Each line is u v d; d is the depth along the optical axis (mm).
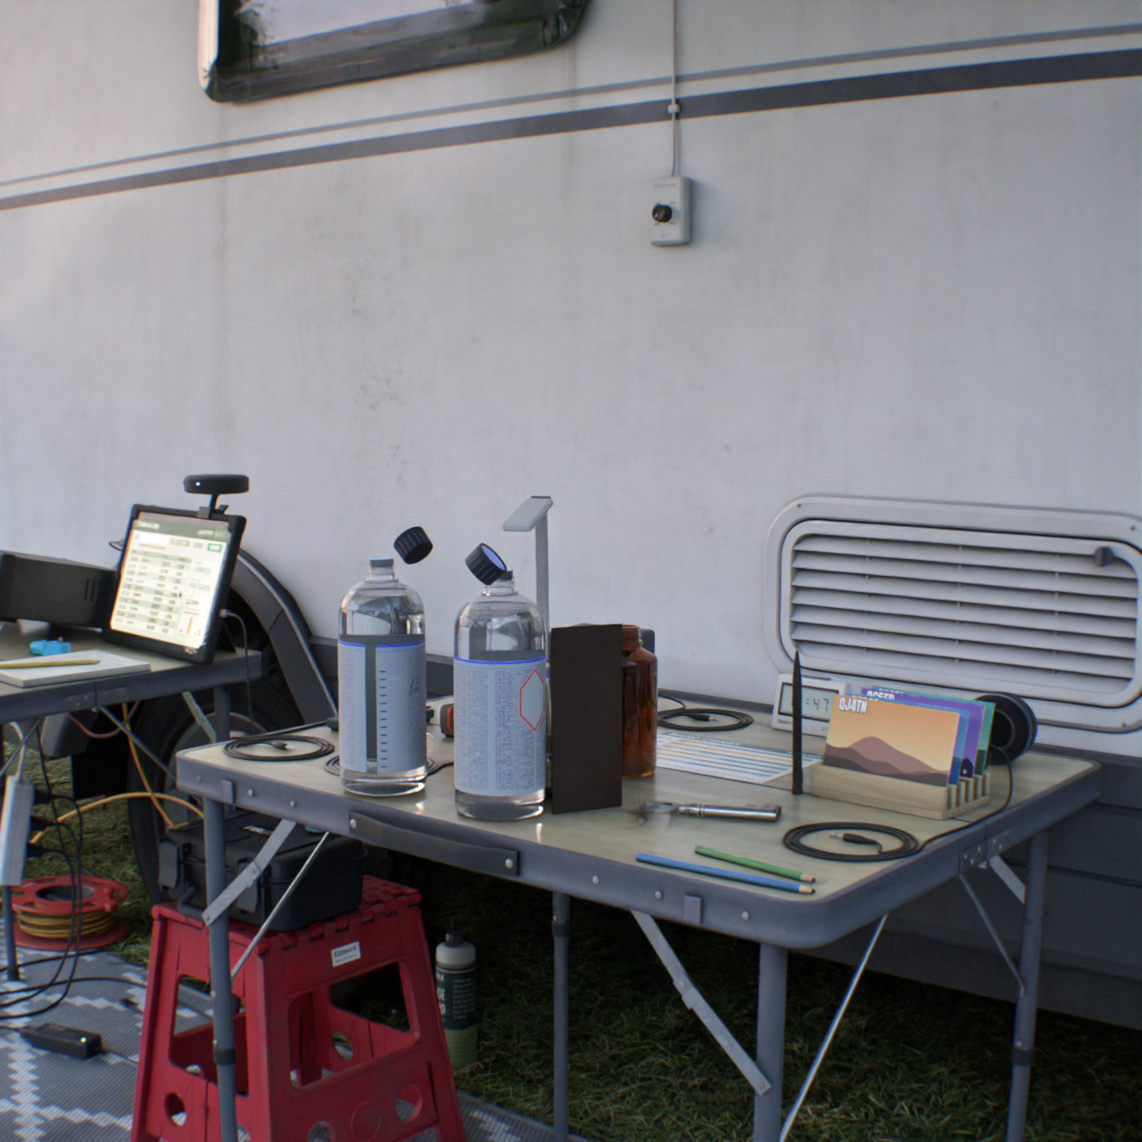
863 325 1947
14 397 3101
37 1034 2641
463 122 2318
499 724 1508
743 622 2091
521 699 1511
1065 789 1650
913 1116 2420
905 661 1942
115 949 3152
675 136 2093
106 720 3172
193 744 2955
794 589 2031
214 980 1769
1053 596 1820
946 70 1846
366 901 2239
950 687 1913
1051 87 1768
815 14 1948
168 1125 2212
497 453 2328
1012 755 1722
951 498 1894
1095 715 1789
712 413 2094
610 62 2147
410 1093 2362
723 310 2070
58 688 2146
